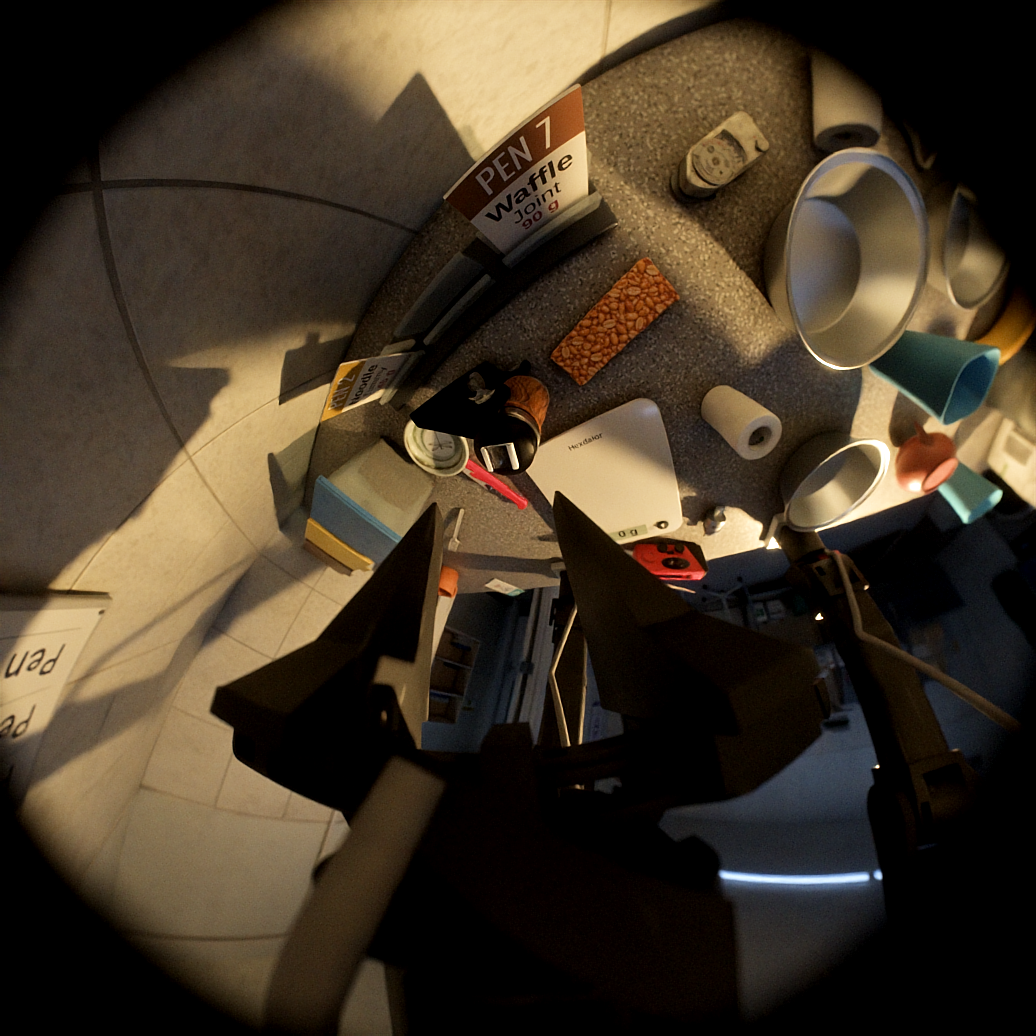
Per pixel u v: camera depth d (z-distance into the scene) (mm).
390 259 119
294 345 125
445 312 153
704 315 107
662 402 179
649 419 183
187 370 50
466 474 309
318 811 267
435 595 77
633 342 147
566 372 187
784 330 79
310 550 464
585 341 150
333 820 273
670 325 125
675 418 186
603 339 145
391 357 159
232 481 171
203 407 79
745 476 198
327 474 411
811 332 64
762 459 173
